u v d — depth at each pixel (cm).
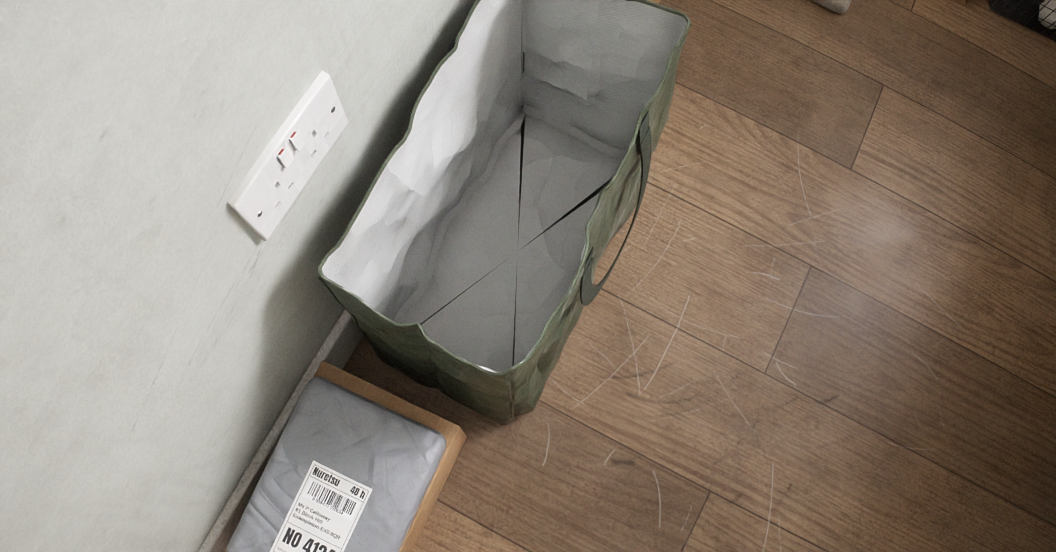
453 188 107.5
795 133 119.9
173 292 59.8
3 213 38.9
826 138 119.8
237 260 67.5
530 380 92.1
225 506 91.4
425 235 107.7
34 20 34.8
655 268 112.3
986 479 103.0
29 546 54.7
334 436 87.6
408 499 85.7
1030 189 118.0
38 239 42.5
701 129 119.7
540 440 104.2
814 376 107.6
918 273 112.8
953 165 118.9
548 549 99.6
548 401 105.9
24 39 34.8
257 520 84.4
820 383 107.3
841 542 100.2
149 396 63.3
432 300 109.9
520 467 103.0
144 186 50.1
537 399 102.4
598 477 102.7
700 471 103.2
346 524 84.5
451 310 109.5
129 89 44.2
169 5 43.8
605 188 77.7
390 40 74.6
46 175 40.8
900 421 105.6
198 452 77.7
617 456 103.7
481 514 100.9
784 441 104.6
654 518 101.1
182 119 50.6
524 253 112.3
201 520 86.6
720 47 124.8
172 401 67.6
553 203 114.9
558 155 117.5
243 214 63.1
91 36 39.1
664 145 118.7
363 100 75.8
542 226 113.7
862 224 115.2
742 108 121.1
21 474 50.2
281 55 58.2
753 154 118.5
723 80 122.7
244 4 50.7
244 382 81.1
